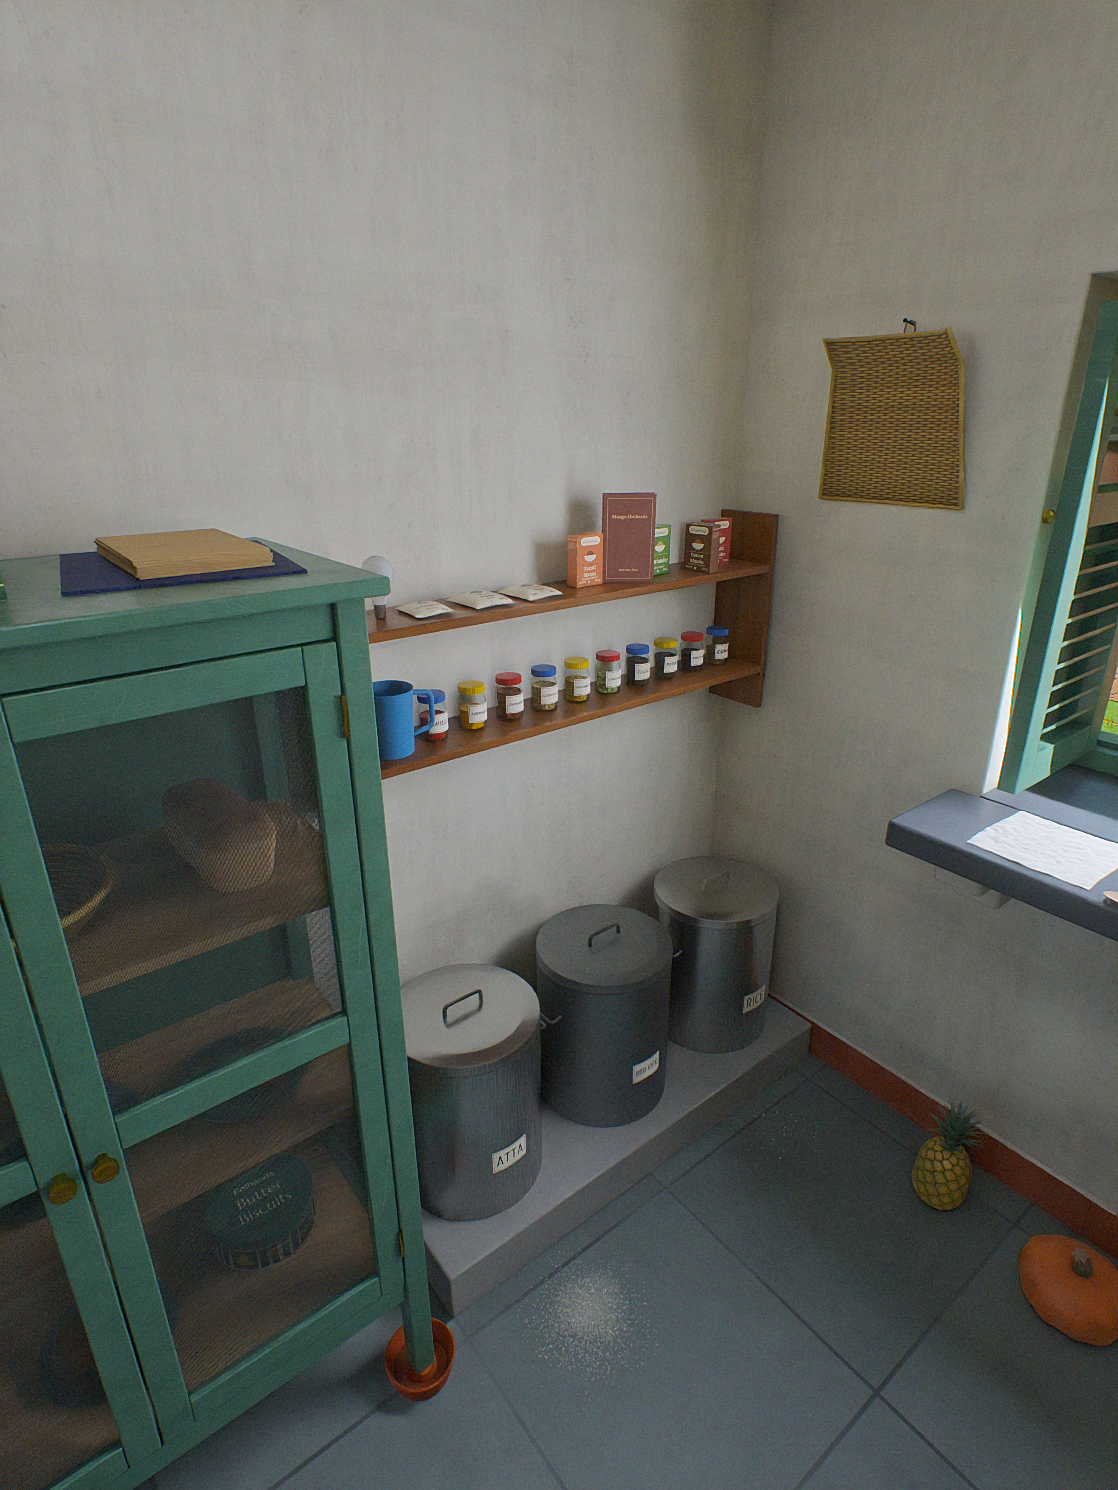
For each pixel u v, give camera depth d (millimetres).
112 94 1128
